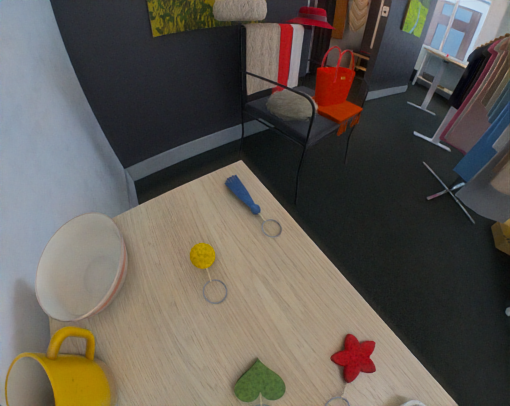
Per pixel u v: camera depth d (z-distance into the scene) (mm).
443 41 2791
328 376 157
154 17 691
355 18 2595
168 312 198
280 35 930
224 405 134
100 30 595
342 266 945
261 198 322
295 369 164
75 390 76
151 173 1326
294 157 1497
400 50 2087
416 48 2284
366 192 1291
